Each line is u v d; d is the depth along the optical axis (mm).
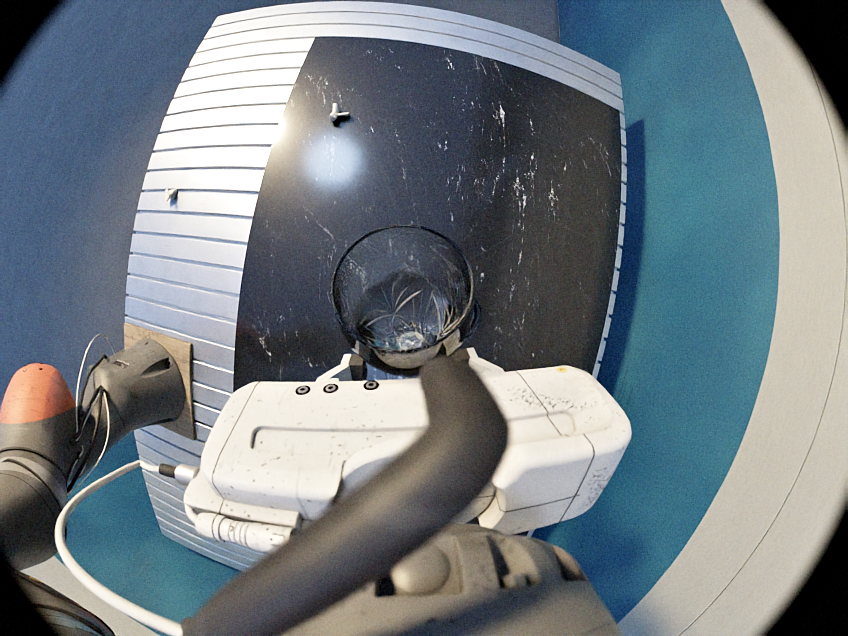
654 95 594
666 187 616
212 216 575
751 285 343
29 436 151
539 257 598
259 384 148
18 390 169
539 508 95
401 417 124
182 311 587
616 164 575
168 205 553
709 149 425
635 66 649
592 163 574
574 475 88
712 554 256
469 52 535
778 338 265
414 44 525
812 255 185
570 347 624
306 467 97
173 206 554
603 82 546
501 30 523
